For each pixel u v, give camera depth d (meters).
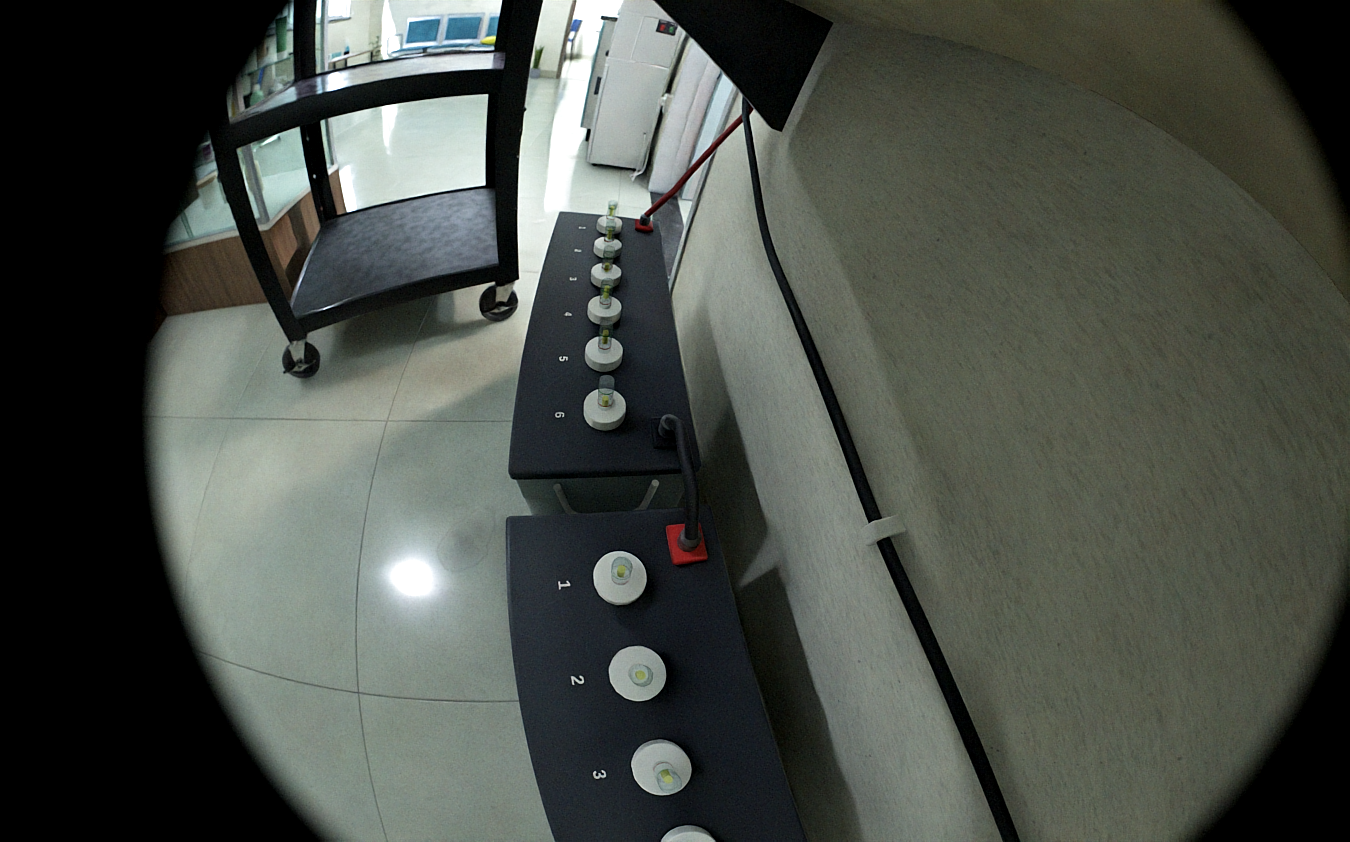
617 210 1.481
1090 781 0.105
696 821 0.168
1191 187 0.091
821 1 0.247
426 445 0.630
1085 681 0.138
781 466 0.487
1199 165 0.083
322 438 0.494
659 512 0.322
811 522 0.423
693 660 0.253
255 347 0.448
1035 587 0.185
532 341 0.375
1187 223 0.099
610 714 0.204
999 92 0.184
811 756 0.393
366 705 0.287
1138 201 0.122
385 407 0.620
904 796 0.240
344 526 0.442
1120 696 0.114
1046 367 0.190
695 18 0.294
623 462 0.337
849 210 0.356
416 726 0.320
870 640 0.321
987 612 0.215
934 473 0.271
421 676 0.381
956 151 0.231
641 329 0.449
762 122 0.539
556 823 0.133
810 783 0.388
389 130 1.349
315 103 0.202
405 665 0.376
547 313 0.407
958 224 0.241
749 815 0.181
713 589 0.297
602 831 0.141
